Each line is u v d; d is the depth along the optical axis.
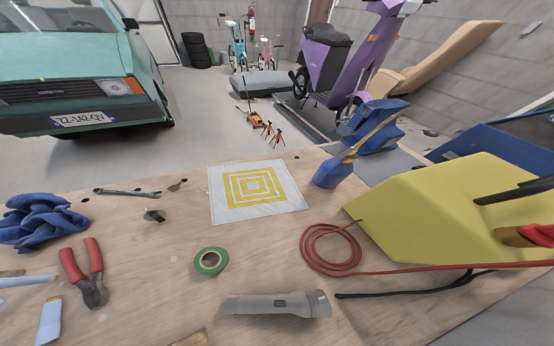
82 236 0.276
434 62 1.575
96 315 0.211
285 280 0.243
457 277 0.252
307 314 0.188
